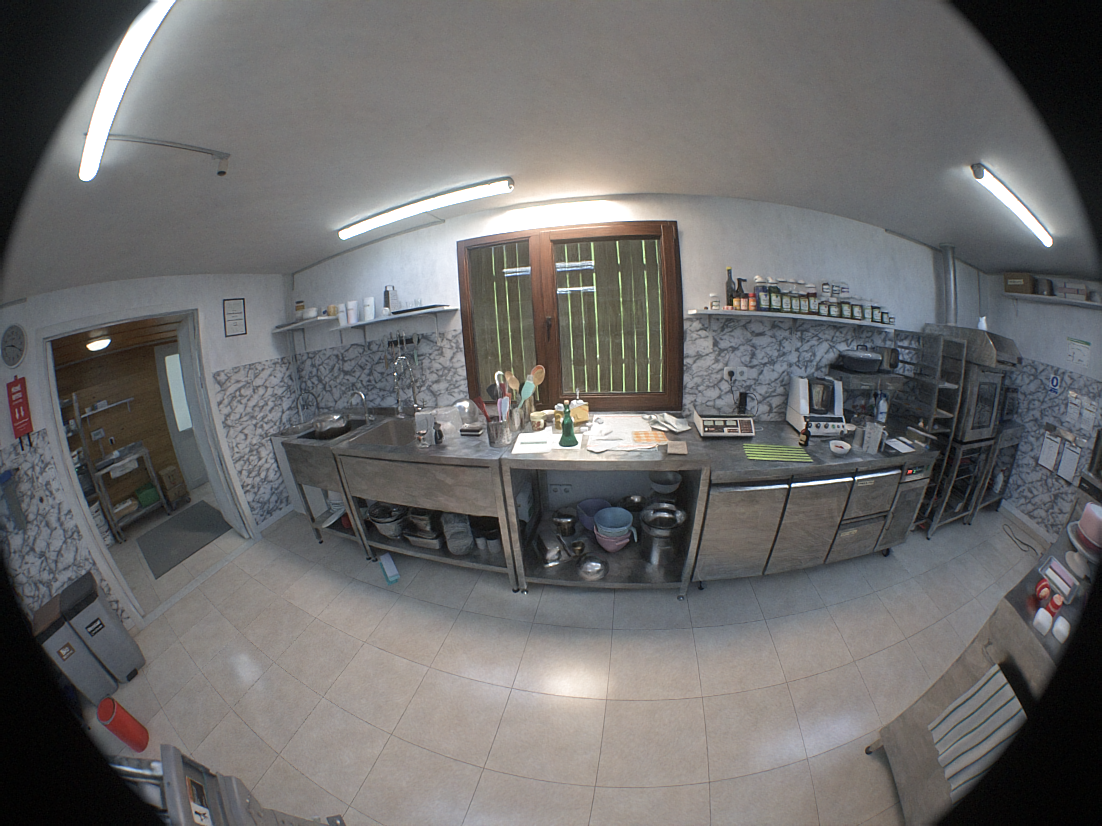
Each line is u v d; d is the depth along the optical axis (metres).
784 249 1.556
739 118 0.743
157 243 0.655
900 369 1.509
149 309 0.932
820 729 0.513
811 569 1.443
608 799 0.518
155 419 1.999
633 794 0.524
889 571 1.128
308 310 2.101
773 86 0.504
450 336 2.126
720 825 0.297
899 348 1.475
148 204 0.386
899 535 1.153
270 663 0.887
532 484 2.213
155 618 0.669
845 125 0.529
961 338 0.931
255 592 1.345
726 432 1.630
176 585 1.051
